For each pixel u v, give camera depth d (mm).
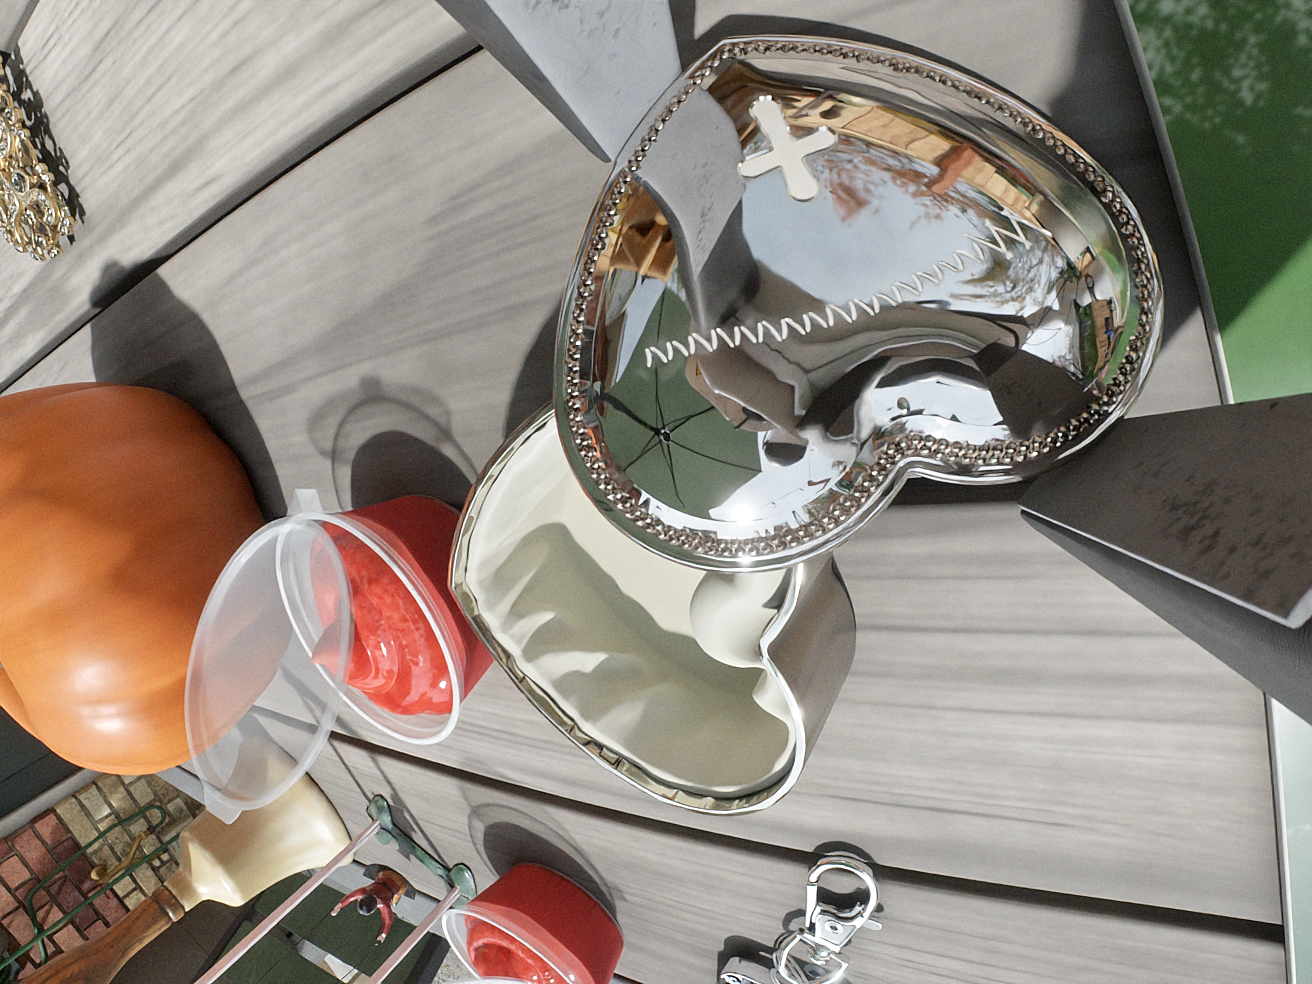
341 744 251
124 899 2116
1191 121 65
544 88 68
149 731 161
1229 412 54
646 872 184
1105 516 62
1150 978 119
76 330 251
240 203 166
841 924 147
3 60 191
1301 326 67
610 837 185
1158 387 82
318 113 130
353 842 249
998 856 125
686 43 92
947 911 137
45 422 152
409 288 137
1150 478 59
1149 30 63
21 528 138
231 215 157
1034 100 75
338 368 159
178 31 141
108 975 222
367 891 232
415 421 153
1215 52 61
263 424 186
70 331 249
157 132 160
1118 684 100
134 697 156
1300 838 89
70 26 161
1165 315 78
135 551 155
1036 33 72
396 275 137
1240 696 91
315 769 278
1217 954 109
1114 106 71
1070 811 114
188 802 2357
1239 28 59
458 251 127
